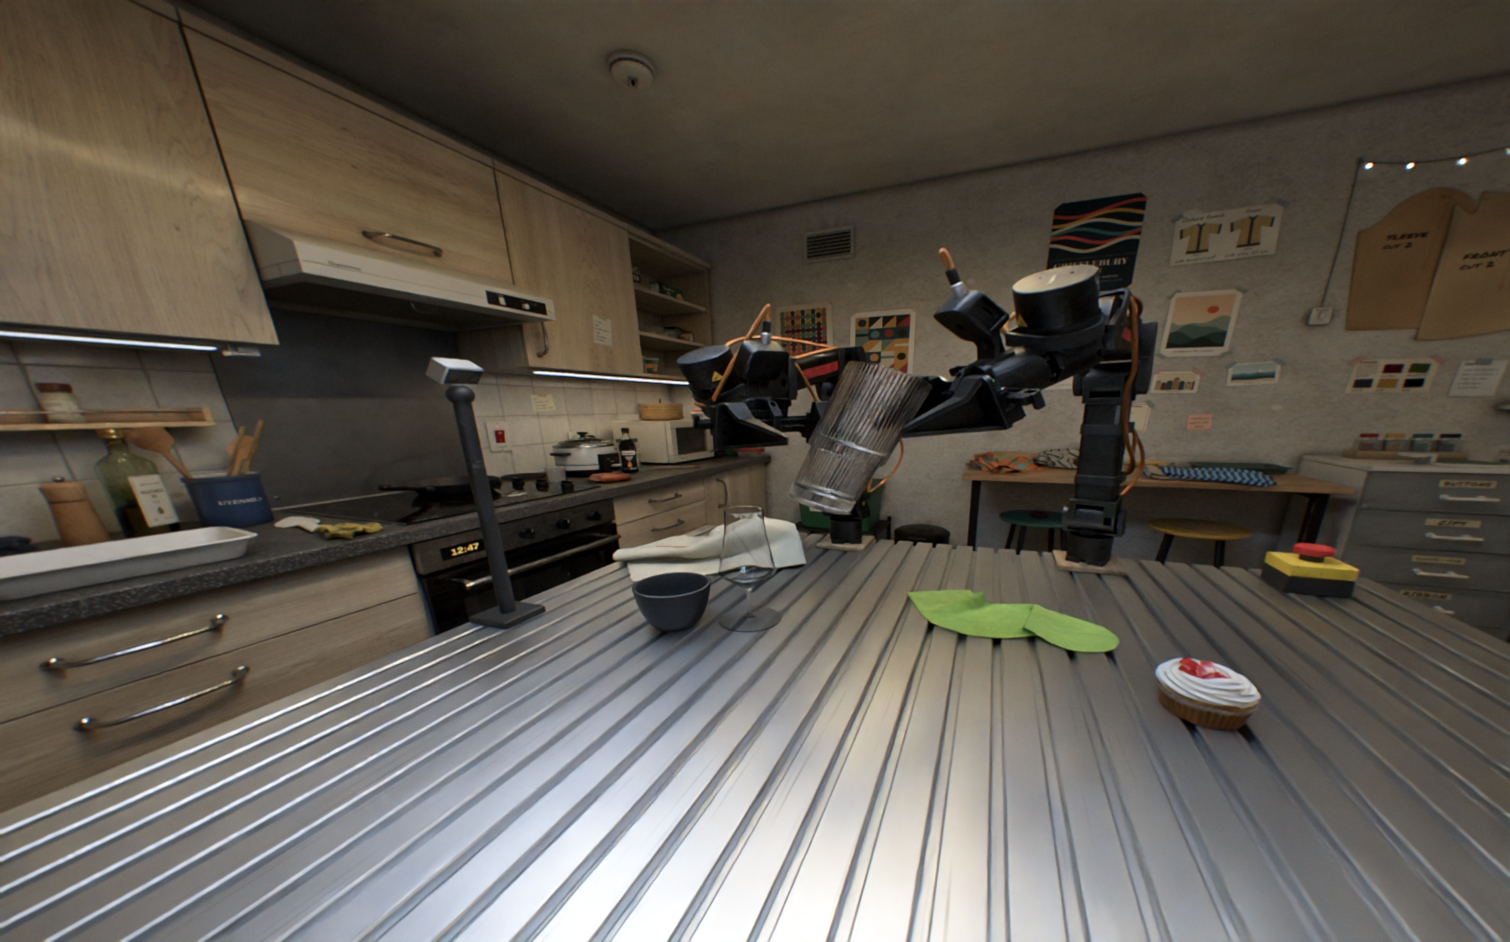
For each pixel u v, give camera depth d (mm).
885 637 555
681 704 434
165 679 775
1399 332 1631
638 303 2314
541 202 1575
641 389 2550
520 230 1518
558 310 1669
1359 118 1534
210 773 358
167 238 894
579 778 348
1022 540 1957
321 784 346
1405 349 1637
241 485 1083
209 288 946
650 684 466
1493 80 1419
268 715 427
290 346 1298
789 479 2633
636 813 325
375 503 1341
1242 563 1975
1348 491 1437
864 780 342
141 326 876
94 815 322
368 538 978
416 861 285
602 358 1867
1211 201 1713
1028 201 1907
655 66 1324
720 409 471
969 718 408
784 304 2378
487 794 343
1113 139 1722
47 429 931
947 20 1182
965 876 271
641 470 2050
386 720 417
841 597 675
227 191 956
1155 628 567
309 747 384
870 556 860
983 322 398
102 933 247
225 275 963
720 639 564
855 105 1507
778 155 1796
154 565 767
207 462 1181
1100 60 1327
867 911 252
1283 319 1728
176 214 901
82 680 703
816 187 2059
